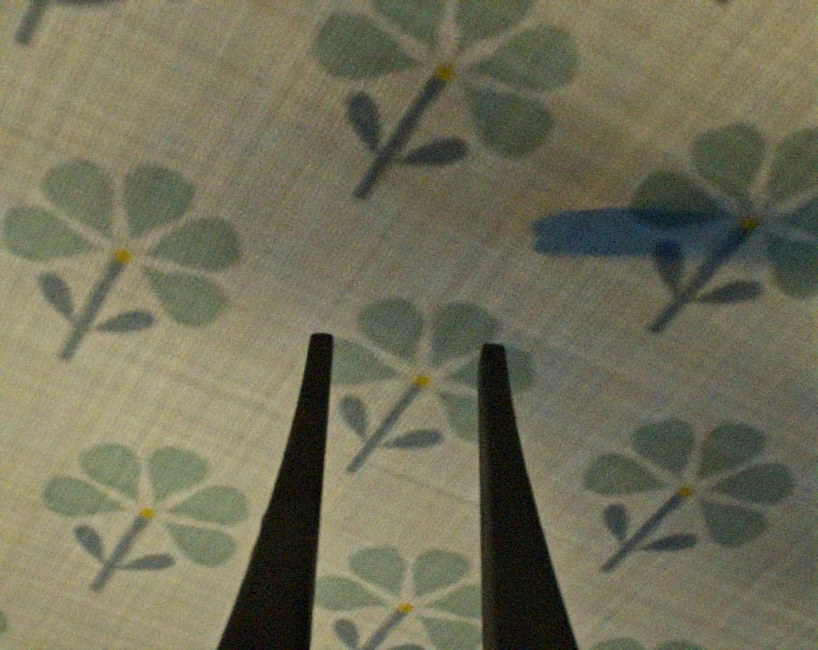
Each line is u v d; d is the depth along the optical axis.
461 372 0.305
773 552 0.339
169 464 0.324
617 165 0.272
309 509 0.222
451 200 0.278
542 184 0.275
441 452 0.320
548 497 0.329
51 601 0.355
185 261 0.288
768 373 0.304
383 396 0.310
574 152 0.270
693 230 0.281
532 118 0.266
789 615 0.353
